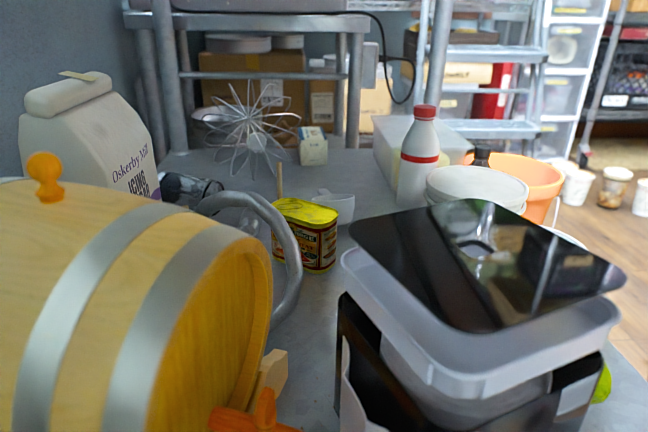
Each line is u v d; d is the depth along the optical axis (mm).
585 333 277
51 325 227
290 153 1124
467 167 740
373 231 336
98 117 542
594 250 1304
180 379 274
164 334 228
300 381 450
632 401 435
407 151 776
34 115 477
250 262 350
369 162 1072
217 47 1664
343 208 722
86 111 526
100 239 256
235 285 332
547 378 334
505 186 667
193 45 1925
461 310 251
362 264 379
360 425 307
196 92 1974
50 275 240
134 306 233
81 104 530
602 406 429
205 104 1725
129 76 1186
